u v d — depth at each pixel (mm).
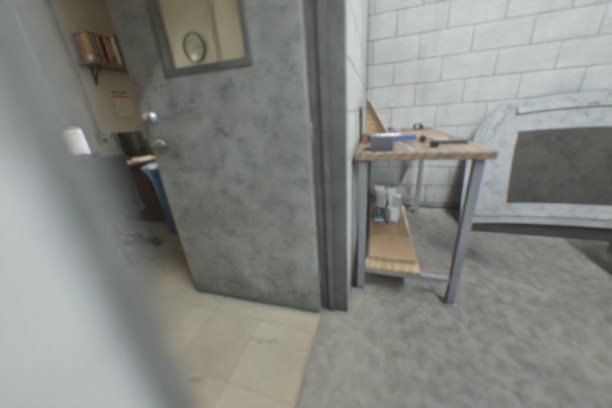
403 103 2136
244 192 1073
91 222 93
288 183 991
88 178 91
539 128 1829
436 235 1889
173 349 135
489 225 1970
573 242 1671
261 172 1008
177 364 138
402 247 1421
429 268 1514
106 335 102
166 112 1028
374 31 2003
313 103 884
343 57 796
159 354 126
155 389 124
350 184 1121
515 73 1823
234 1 2262
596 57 1656
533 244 1681
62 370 87
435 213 2271
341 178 961
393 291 1346
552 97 1780
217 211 1162
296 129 893
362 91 1718
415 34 1926
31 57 75
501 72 1845
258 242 1164
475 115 2001
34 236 78
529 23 1697
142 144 2620
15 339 75
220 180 1085
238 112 933
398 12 1906
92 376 96
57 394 85
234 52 2446
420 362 964
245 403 869
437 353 994
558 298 1219
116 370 106
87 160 91
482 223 2006
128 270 108
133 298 111
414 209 2310
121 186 1639
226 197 1113
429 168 2273
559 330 1053
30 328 78
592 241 1666
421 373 924
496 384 870
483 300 1241
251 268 1247
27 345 77
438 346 1022
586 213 1786
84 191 90
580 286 1285
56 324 84
